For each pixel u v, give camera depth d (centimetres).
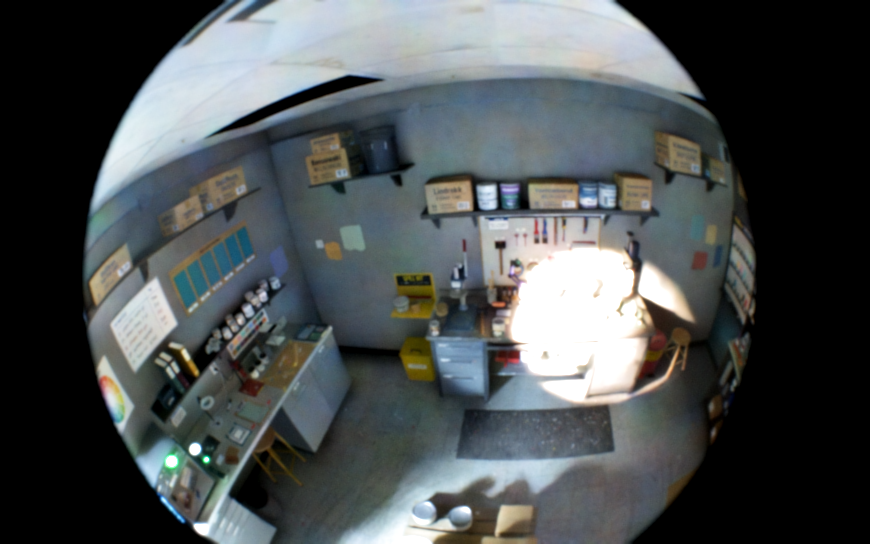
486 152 248.4
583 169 232.1
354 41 69.2
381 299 351.8
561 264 277.5
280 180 307.2
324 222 320.3
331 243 331.1
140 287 150.9
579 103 204.2
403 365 373.5
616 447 214.2
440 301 320.0
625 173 217.3
